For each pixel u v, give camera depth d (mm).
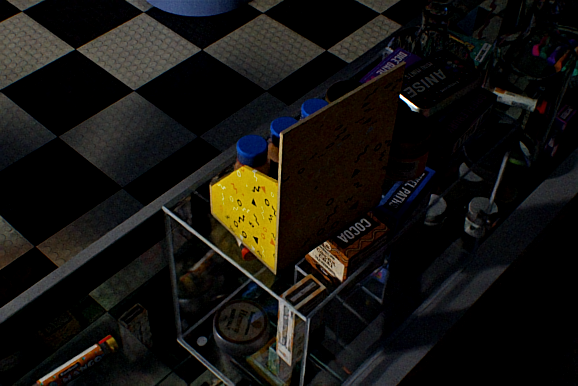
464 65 846
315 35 2892
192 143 2508
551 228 1122
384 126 695
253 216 699
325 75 2749
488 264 1040
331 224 737
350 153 682
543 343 1798
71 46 2796
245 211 706
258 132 1183
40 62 2733
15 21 2875
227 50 2816
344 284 719
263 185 657
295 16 2961
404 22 2964
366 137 685
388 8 3018
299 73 2750
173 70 2734
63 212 2305
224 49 2819
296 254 725
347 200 730
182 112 2599
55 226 2270
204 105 2625
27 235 2245
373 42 2879
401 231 761
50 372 896
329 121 629
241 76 2727
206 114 2597
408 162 776
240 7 2984
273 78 2727
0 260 2185
